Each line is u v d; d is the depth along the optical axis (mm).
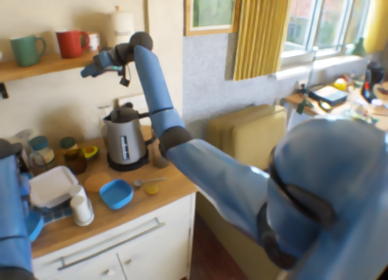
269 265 924
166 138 547
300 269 119
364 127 177
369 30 1990
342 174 160
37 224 646
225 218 341
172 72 1120
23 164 828
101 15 859
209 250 1420
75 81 923
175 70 1123
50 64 703
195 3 1029
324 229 153
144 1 917
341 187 158
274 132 1365
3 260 310
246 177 342
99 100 1015
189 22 1047
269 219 221
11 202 391
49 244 600
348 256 79
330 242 110
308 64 1809
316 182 172
